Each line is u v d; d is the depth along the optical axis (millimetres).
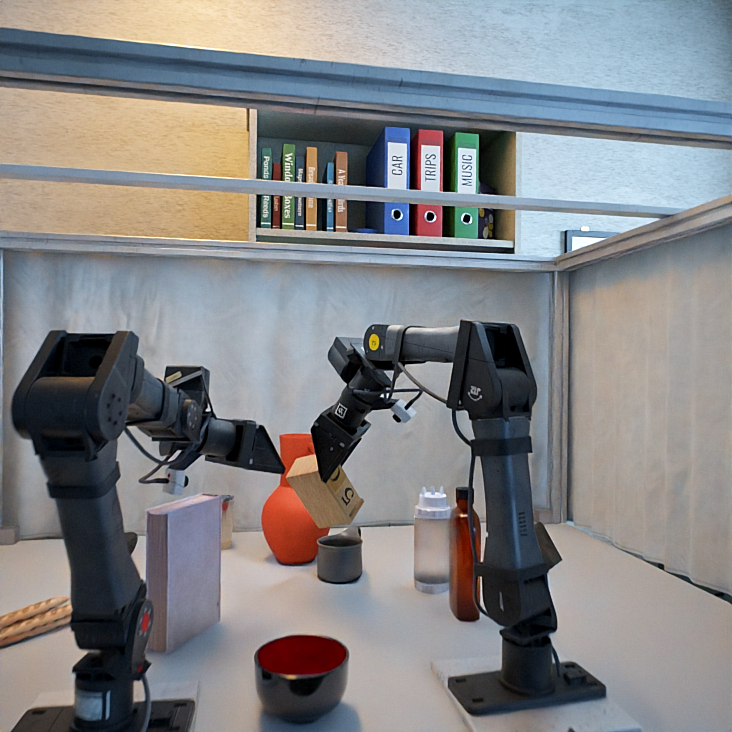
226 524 1403
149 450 1520
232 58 600
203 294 1557
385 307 1646
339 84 629
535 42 2204
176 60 592
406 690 796
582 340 1631
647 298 1376
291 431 1585
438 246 1831
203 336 1558
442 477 1657
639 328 1399
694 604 1101
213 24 2000
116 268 1514
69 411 575
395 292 1649
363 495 1630
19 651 894
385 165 1780
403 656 890
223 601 1093
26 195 1900
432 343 878
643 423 1388
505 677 765
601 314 1545
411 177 1877
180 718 688
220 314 1564
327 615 1035
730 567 1148
